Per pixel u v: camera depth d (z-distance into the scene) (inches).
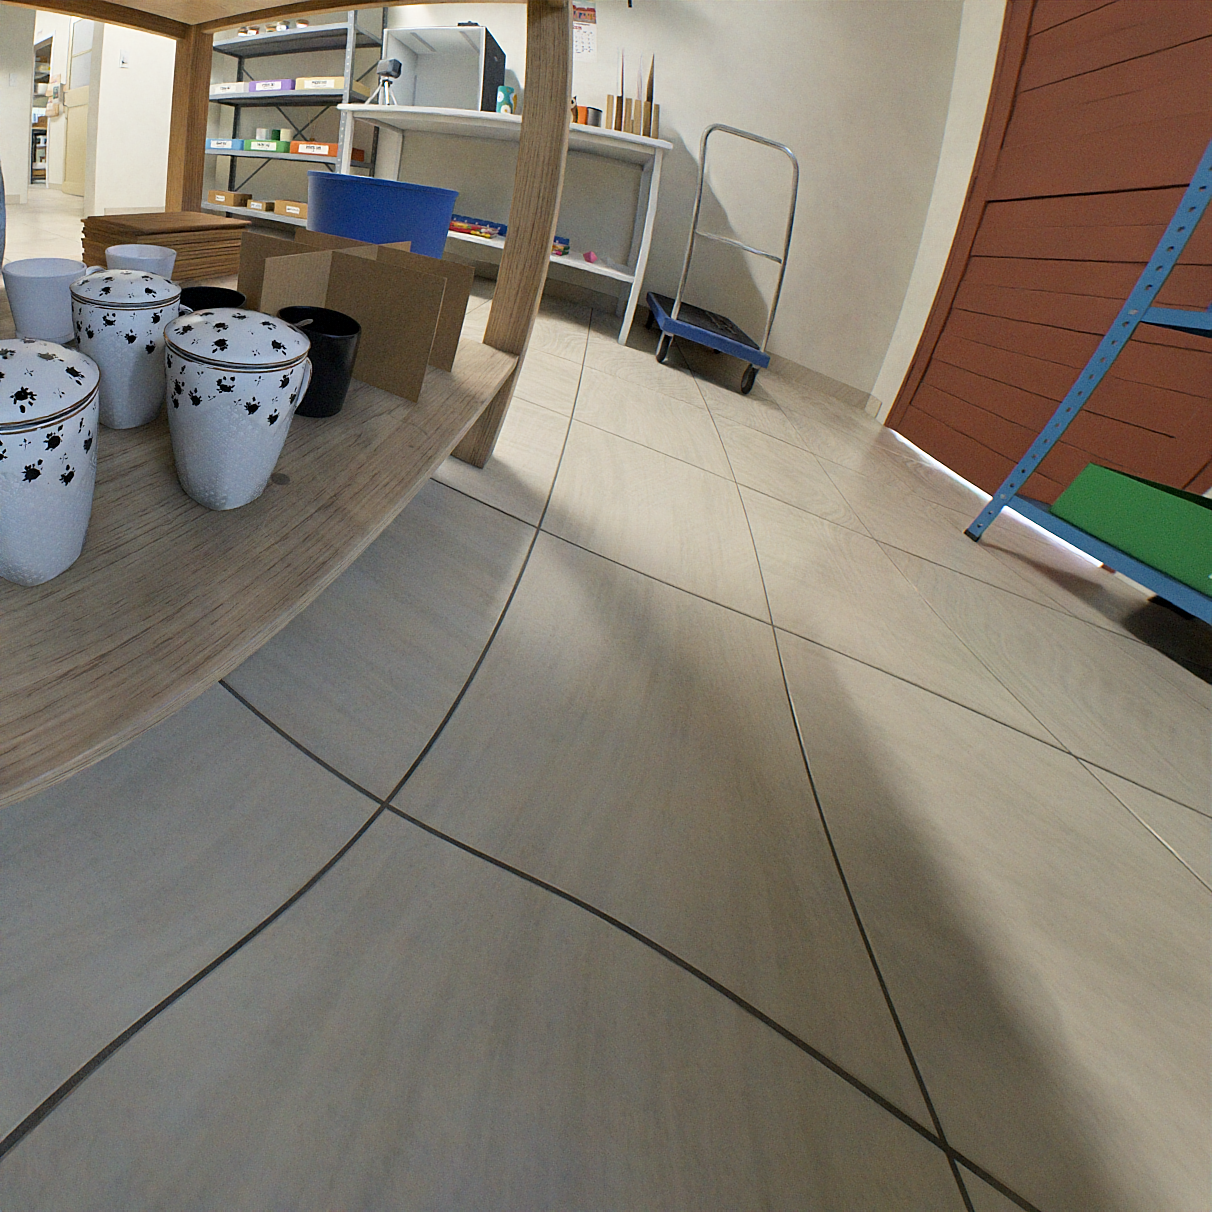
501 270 23.18
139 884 5.84
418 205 32.83
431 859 5.87
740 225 46.32
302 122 116.88
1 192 22.41
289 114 119.38
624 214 65.13
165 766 9.82
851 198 24.66
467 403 17.28
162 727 11.16
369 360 18.49
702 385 37.79
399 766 9.41
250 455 10.30
